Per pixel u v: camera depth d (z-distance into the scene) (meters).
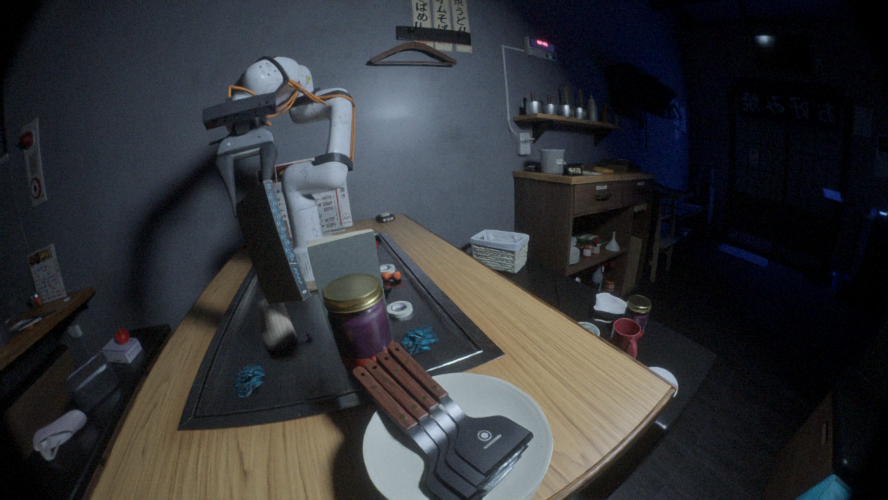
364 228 1.055
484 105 1.291
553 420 0.242
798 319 0.788
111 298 0.676
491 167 1.407
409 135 1.190
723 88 1.803
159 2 0.415
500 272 1.229
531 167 1.381
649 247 1.612
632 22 1.584
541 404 0.266
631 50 1.649
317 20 0.850
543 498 0.160
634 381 0.264
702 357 0.530
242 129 0.345
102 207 0.581
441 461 0.176
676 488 0.440
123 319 0.730
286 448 0.210
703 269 1.809
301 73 0.519
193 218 0.868
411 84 1.120
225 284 0.615
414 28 0.979
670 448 0.599
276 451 0.204
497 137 1.372
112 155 0.559
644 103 1.796
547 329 0.396
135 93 0.542
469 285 0.557
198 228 0.890
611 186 1.236
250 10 0.692
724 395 0.686
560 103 1.479
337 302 0.297
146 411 0.184
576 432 0.221
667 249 2.063
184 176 0.802
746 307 1.162
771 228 1.676
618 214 1.503
